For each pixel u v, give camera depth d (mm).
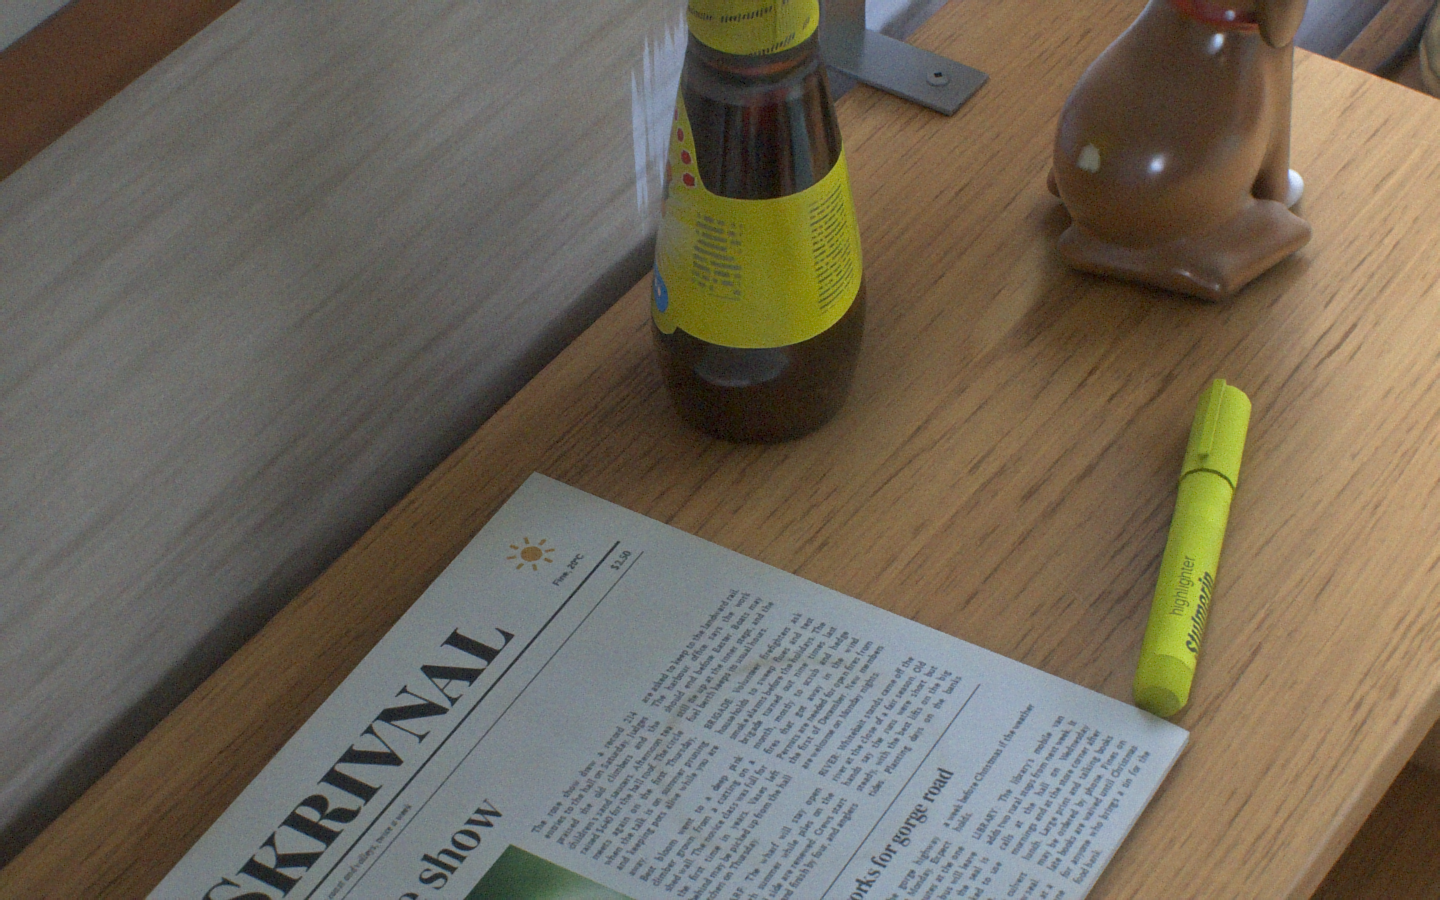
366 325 913
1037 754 849
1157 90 959
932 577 907
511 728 861
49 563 831
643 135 1001
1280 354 971
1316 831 836
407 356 937
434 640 885
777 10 866
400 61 877
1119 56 970
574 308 1007
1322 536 914
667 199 915
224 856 831
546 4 926
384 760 854
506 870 826
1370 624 889
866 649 879
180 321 839
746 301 911
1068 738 853
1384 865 1186
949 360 972
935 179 1035
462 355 963
